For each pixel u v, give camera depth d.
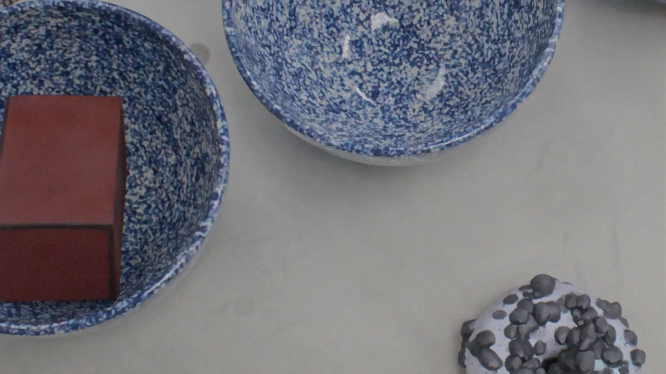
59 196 0.653
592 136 0.759
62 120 0.682
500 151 0.755
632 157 0.756
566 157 0.755
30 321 0.664
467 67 0.755
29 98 0.689
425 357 0.717
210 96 0.666
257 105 0.761
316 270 0.731
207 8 0.779
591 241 0.740
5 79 0.706
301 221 0.740
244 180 0.747
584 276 0.733
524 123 0.761
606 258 0.737
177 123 0.713
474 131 0.663
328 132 0.710
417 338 0.721
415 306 0.726
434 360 0.717
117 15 0.681
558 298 0.699
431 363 0.716
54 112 0.685
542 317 0.691
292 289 0.728
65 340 0.716
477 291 0.729
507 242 0.738
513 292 0.706
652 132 0.761
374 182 0.748
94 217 0.648
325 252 0.734
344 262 0.733
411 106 0.751
